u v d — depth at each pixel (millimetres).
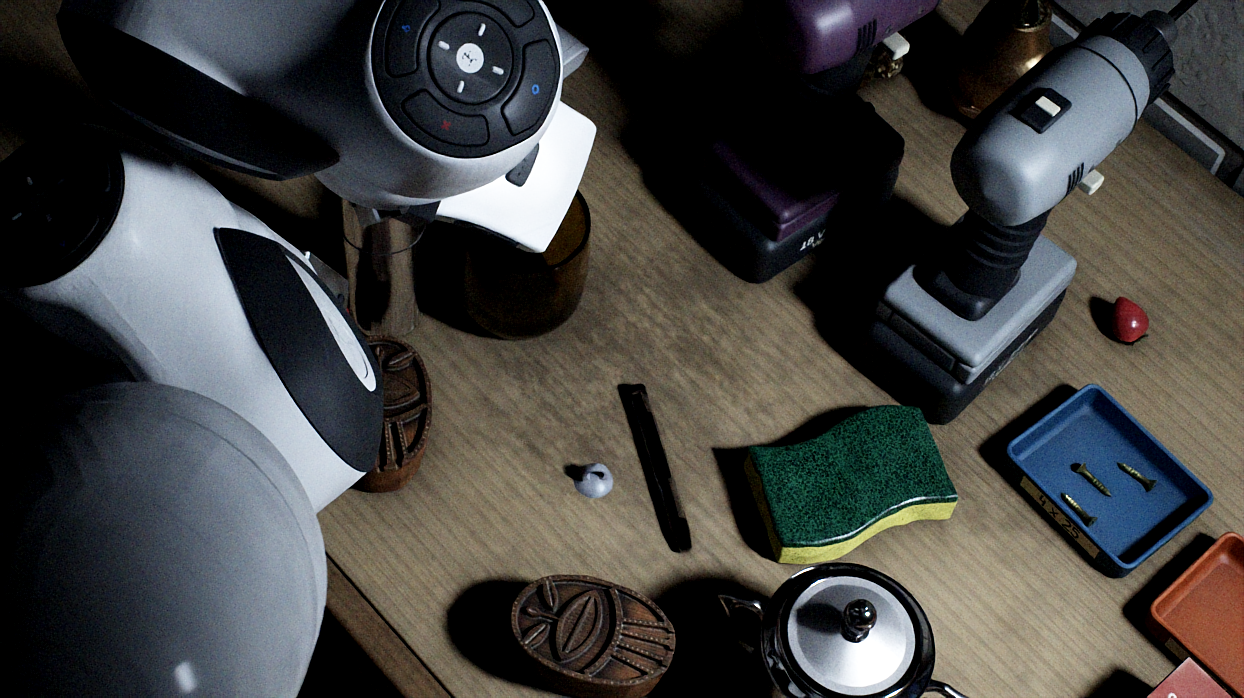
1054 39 1279
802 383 1104
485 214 787
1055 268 1081
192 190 738
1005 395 1112
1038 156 930
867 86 1237
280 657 437
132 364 697
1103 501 1074
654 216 1162
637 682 951
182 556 408
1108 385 1123
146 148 724
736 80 1230
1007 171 930
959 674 1010
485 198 786
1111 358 1134
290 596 453
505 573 1018
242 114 654
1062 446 1092
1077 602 1041
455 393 1078
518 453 1060
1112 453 1092
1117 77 960
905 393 1091
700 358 1107
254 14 636
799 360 1113
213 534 426
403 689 977
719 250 1152
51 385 1509
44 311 703
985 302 1045
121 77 648
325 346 710
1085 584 1048
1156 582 1052
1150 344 1143
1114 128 960
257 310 707
